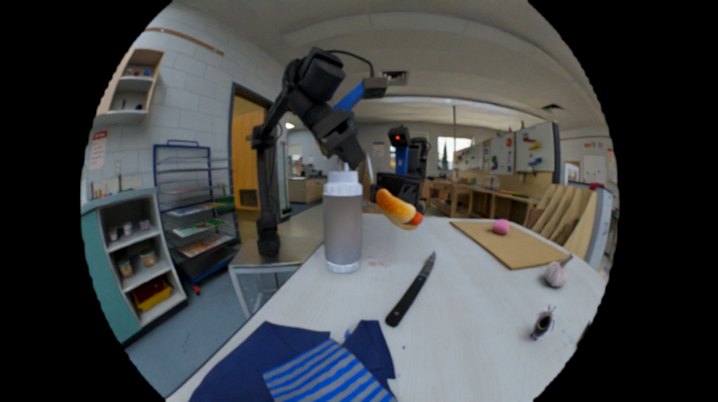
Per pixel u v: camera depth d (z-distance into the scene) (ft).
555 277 0.413
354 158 0.741
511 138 4.980
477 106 10.184
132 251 1.806
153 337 1.036
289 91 0.840
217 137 4.594
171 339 1.314
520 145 4.457
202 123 3.887
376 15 3.792
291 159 22.854
